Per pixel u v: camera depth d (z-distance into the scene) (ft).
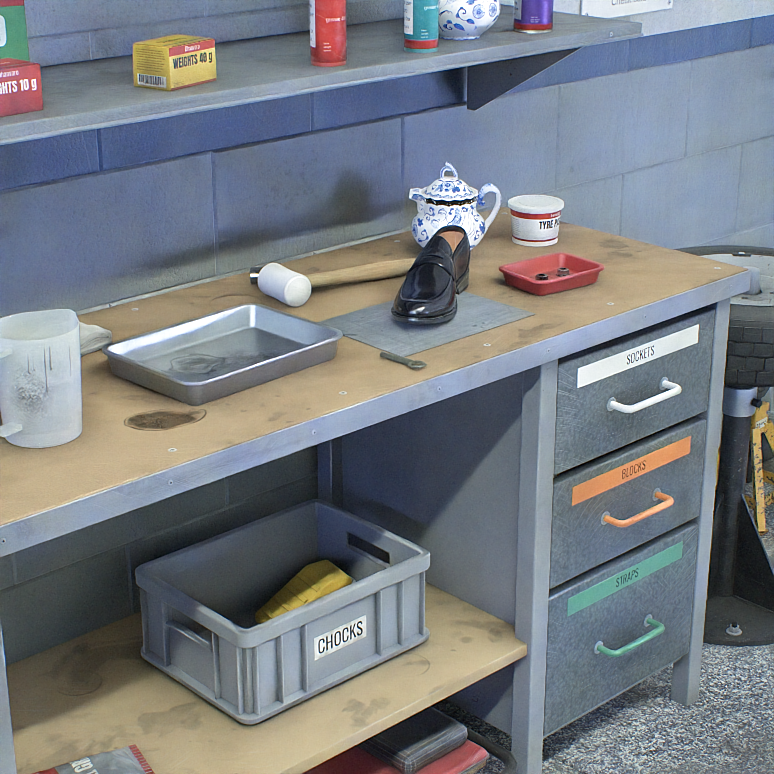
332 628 8.157
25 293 8.074
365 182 9.502
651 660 9.581
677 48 11.247
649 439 9.007
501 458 8.605
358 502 9.655
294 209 9.171
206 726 7.943
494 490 8.712
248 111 8.749
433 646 8.669
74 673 8.415
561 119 10.585
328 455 9.608
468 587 9.085
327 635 8.143
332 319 8.186
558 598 8.735
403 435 9.175
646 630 9.451
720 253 11.070
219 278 8.926
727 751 9.556
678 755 9.518
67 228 8.143
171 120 8.409
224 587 8.789
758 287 10.479
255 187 8.927
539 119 10.433
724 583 11.231
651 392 8.823
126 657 8.567
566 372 8.240
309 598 8.731
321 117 9.125
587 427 8.496
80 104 6.850
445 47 8.271
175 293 8.626
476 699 9.287
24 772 7.579
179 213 8.610
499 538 8.781
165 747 7.772
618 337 8.575
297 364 7.449
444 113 9.808
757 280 10.454
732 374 9.844
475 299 8.494
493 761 9.464
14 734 7.880
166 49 7.067
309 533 9.141
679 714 9.934
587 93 10.698
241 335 7.935
